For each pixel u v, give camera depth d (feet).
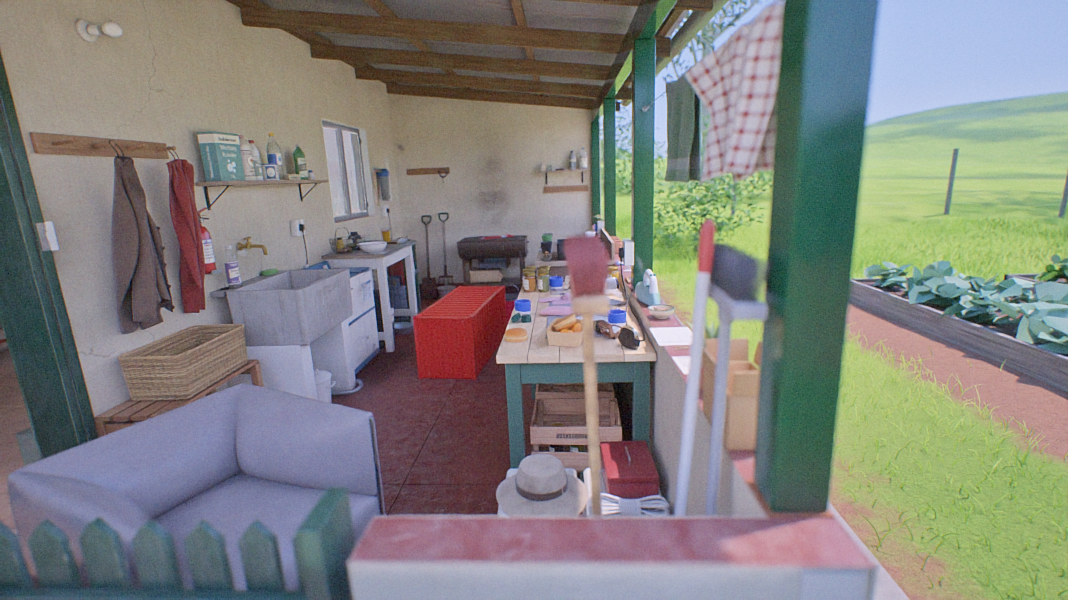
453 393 11.707
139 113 8.187
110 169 7.635
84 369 7.140
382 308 14.474
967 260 23.405
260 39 11.564
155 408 7.412
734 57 3.663
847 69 2.404
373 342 14.083
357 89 17.020
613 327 7.092
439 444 9.462
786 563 2.601
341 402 11.473
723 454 3.777
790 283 2.650
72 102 7.071
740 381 3.505
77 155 7.122
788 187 2.614
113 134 7.704
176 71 9.003
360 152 17.622
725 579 2.636
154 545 3.177
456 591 2.740
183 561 4.510
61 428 6.974
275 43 12.168
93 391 7.267
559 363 6.586
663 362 6.028
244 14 10.867
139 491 5.026
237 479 5.791
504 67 13.700
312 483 5.546
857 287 18.013
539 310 8.632
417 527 2.990
